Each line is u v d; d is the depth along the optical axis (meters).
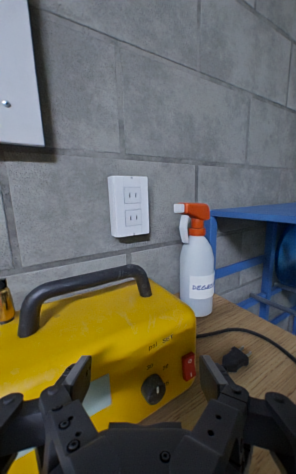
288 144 0.681
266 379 0.265
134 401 0.194
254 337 0.343
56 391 0.098
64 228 0.347
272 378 0.267
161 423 0.082
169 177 0.446
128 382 0.187
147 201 0.386
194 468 0.056
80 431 0.070
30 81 0.269
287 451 0.086
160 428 0.079
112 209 0.368
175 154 0.445
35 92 0.273
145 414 0.205
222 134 0.511
